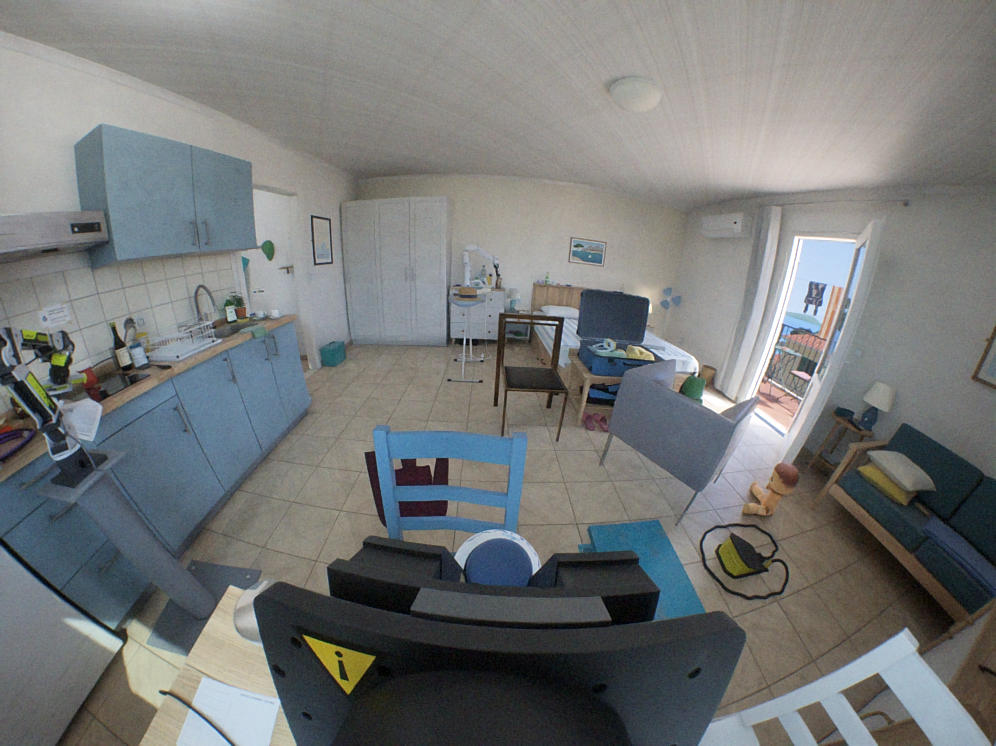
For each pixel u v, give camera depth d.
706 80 0.859
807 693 0.212
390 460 0.681
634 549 1.205
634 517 1.437
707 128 1.313
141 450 0.744
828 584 0.801
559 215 3.726
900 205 0.760
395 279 3.633
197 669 0.215
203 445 1.106
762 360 2.491
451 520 0.746
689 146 1.661
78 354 0.652
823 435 1.660
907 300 0.873
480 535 0.171
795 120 0.819
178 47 0.455
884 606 0.558
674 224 3.658
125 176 0.578
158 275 1.066
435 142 2.325
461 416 2.385
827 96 0.534
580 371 2.160
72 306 0.593
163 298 1.132
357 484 1.596
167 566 0.593
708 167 1.920
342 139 2.024
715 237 3.020
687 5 0.465
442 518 0.750
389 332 3.976
